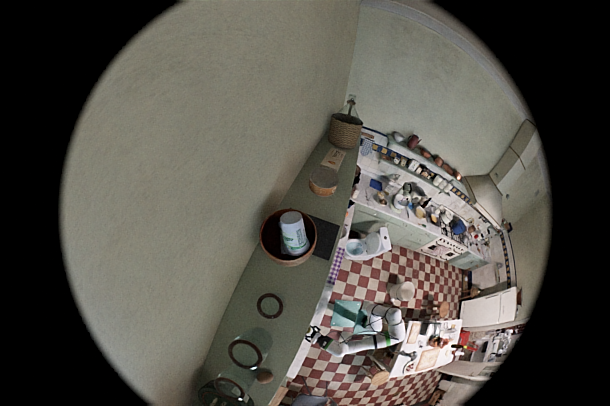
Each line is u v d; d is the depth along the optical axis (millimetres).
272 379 204
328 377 1138
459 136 849
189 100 92
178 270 157
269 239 444
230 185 245
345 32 339
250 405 115
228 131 183
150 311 86
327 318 1734
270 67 175
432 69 473
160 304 110
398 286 1778
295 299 378
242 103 177
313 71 333
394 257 2273
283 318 344
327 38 258
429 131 1088
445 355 548
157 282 111
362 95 1164
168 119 80
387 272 2124
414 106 965
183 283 168
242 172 267
